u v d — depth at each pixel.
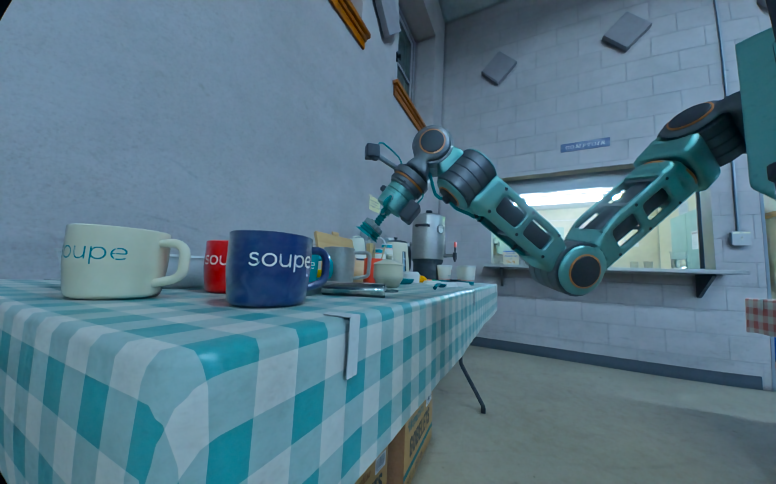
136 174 0.749
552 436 1.386
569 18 3.039
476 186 0.429
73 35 0.640
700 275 2.318
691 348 2.351
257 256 0.284
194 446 0.137
